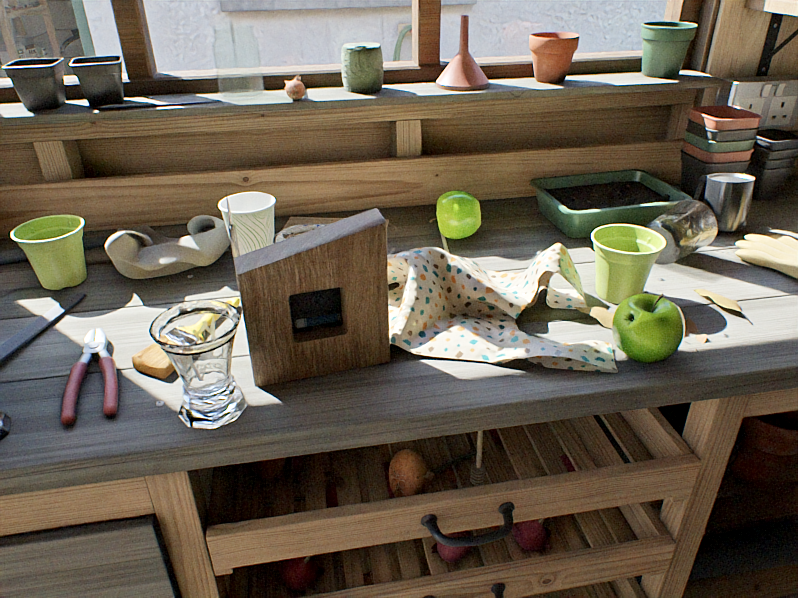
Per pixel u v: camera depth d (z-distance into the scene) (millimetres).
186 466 636
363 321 704
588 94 1065
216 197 1094
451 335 768
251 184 1094
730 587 1267
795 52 1161
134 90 1032
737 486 1497
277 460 842
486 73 1121
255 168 1089
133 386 708
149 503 693
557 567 872
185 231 1081
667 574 944
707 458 825
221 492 780
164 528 713
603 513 1005
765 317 819
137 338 793
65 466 609
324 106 995
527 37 2861
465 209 988
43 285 904
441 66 1103
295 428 644
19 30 4601
